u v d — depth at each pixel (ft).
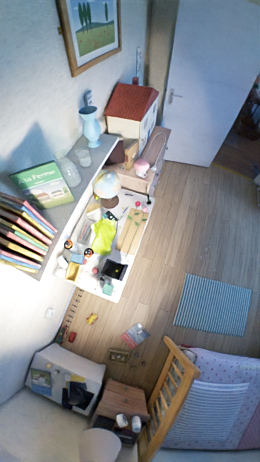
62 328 4.800
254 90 7.260
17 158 1.721
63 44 1.362
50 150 2.245
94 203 4.193
